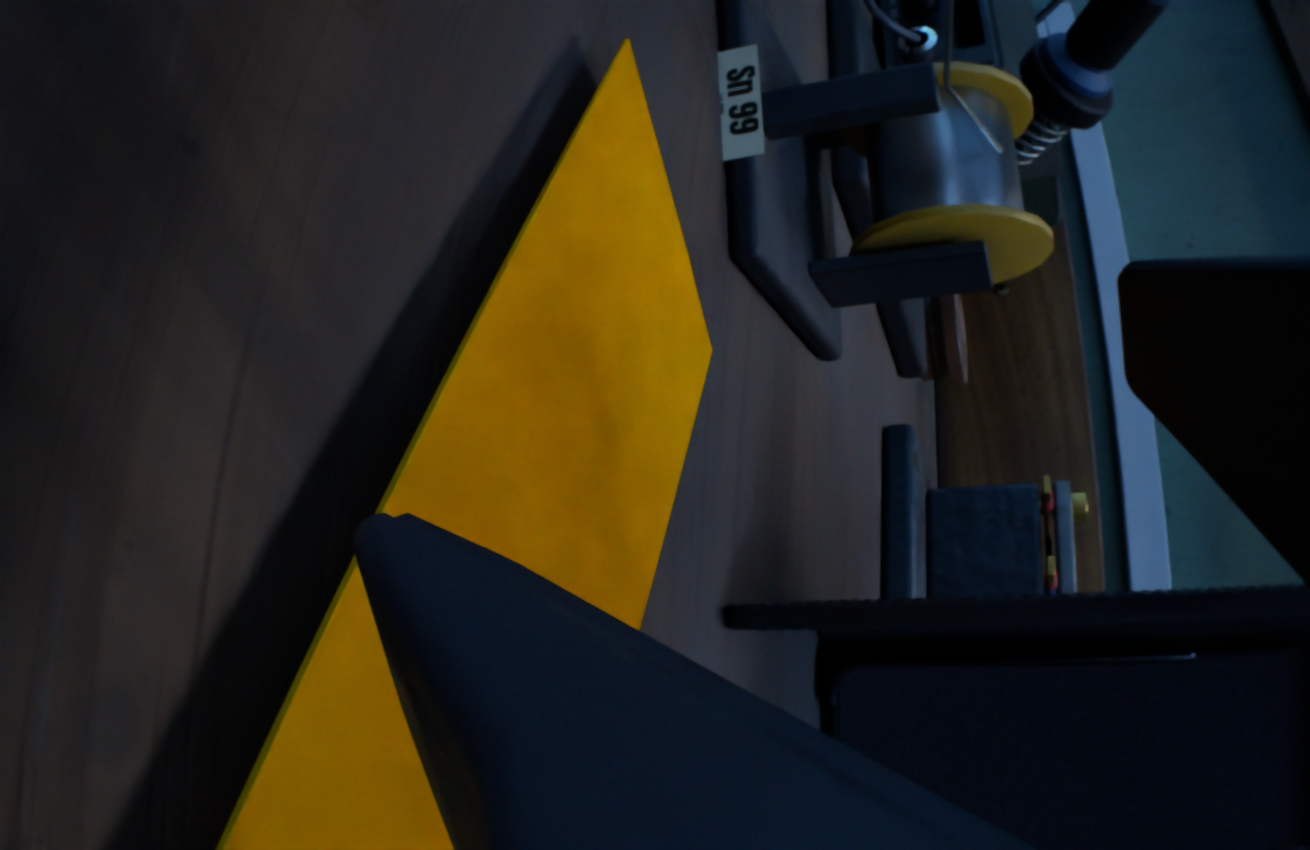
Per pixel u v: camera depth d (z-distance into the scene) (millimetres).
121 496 70
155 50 73
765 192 216
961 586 390
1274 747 212
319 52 92
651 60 178
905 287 256
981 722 248
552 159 138
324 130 93
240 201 82
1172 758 225
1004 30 477
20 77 62
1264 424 73
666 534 169
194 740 75
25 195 63
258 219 84
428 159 109
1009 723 245
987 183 228
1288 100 586
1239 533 514
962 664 244
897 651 261
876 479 375
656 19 182
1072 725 237
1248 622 216
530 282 114
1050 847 238
